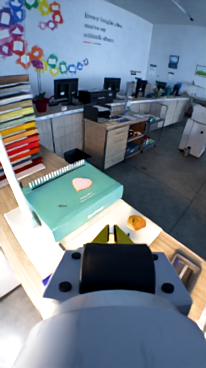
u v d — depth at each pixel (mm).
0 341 845
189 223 1874
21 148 901
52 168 1041
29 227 615
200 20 3917
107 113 2196
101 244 81
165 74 6881
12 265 544
